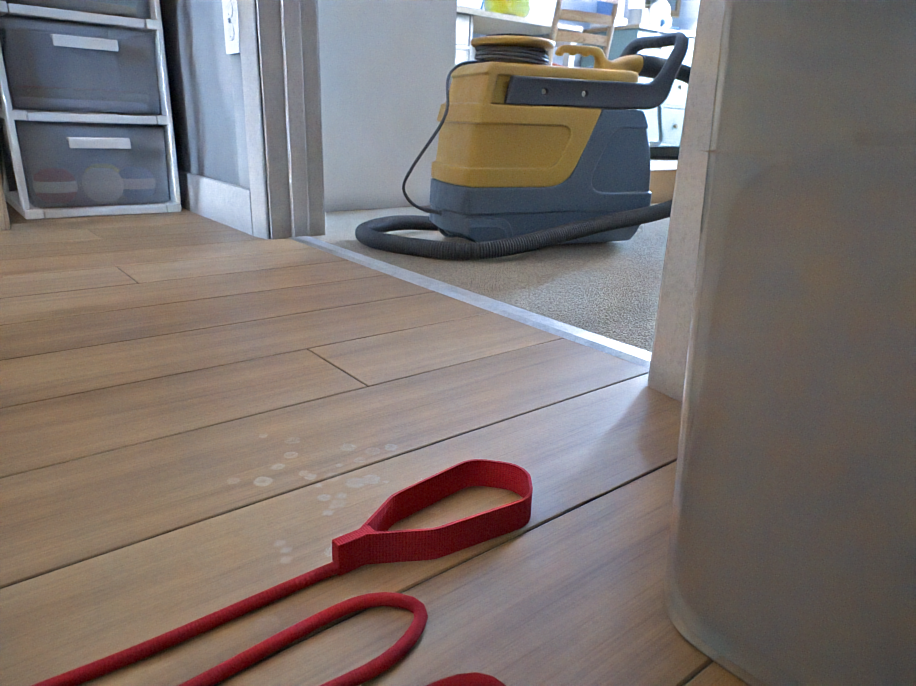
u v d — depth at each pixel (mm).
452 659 314
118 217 1502
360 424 548
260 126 1251
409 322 824
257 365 666
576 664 314
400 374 657
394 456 500
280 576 366
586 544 403
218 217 1492
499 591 361
